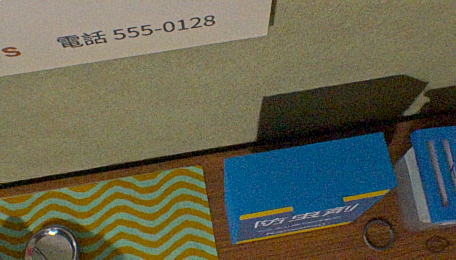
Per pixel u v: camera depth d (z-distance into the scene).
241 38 0.348
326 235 0.542
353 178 0.399
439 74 0.499
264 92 0.465
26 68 0.335
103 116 0.451
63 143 0.493
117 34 0.317
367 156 0.405
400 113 0.588
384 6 0.362
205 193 0.556
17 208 0.550
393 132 0.582
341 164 0.403
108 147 0.524
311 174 0.400
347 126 0.598
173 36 0.331
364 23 0.380
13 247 0.536
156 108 0.456
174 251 0.535
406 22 0.390
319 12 0.354
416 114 0.602
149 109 0.455
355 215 0.497
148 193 0.556
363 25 0.382
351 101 0.525
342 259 0.534
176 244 0.537
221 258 0.534
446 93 0.553
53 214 0.548
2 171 0.535
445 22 0.401
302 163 0.403
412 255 0.535
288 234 0.538
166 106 0.455
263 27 0.340
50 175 0.573
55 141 0.485
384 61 0.448
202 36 0.337
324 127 0.586
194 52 0.375
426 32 0.411
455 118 0.588
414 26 0.398
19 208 0.550
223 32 0.337
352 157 0.405
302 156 0.405
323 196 0.394
